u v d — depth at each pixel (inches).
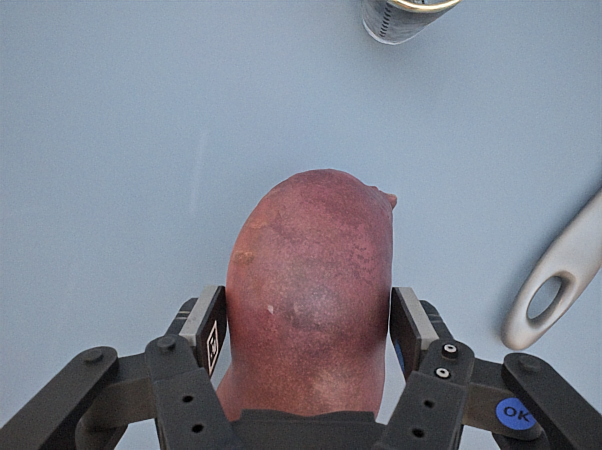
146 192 8.28
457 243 8.25
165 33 8.06
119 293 8.42
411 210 8.22
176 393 3.54
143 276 8.39
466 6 7.94
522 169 8.13
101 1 8.04
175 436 3.09
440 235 8.24
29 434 3.36
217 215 8.28
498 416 4.20
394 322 5.96
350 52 8.03
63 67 8.14
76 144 8.23
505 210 8.19
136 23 8.06
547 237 8.21
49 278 8.42
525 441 4.20
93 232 8.35
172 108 8.16
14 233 8.37
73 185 8.29
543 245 8.23
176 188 8.26
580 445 3.23
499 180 8.15
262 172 8.21
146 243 8.34
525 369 4.12
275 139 8.17
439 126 8.10
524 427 4.13
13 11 8.08
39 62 8.14
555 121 8.06
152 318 8.45
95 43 8.10
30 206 8.33
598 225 7.72
